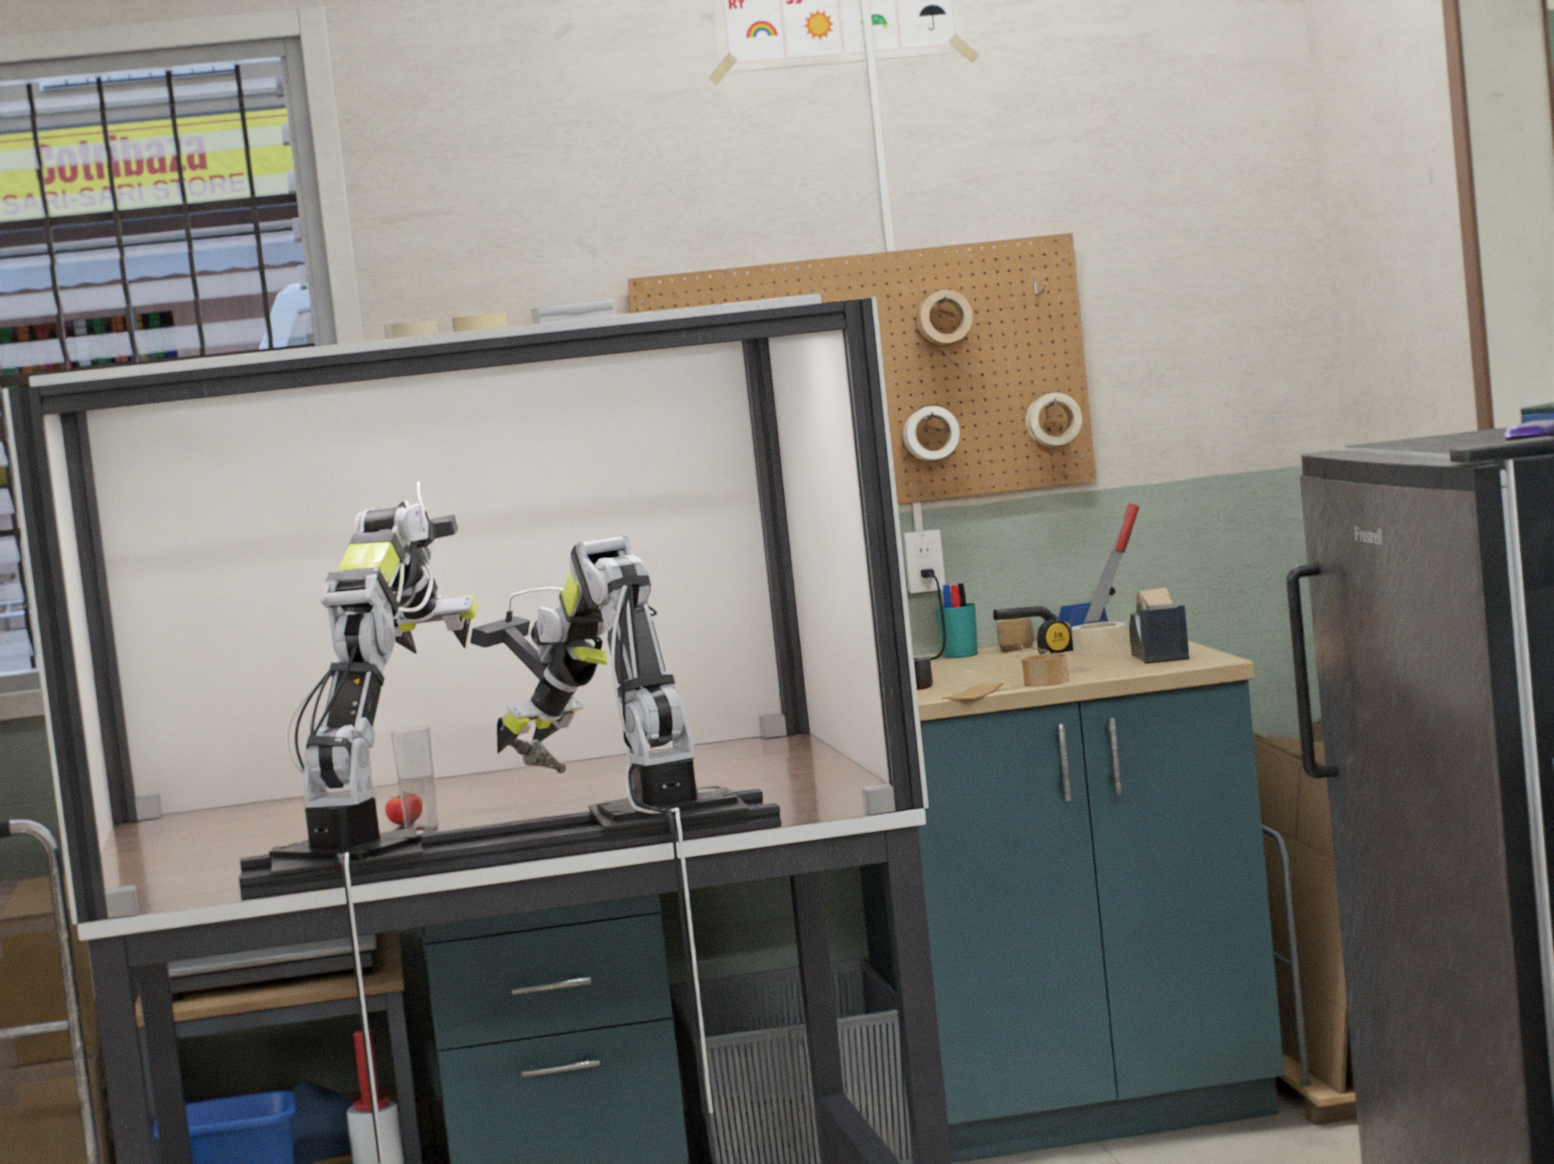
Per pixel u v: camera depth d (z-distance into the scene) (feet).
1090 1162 16.857
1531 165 16.567
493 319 17.835
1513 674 11.231
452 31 18.173
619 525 15.944
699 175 18.475
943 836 16.740
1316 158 19.081
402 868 12.922
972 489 18.820
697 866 13.137
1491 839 11.341
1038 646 18.217
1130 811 16.899
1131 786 16.889
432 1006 16.429
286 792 15.727
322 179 18.082
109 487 15.445
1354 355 18.832
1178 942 17.003
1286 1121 17.256
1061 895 16.874
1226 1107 17.365
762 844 13.150
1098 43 18.802
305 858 12.996
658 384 15.926
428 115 18.189
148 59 18.049
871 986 18.161
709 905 18.841
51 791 18.150
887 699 13.204
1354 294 18.697
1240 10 18.928
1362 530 12.189
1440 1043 12.026
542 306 18.387
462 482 15.775
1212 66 18.928
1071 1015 16.938
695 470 15.997
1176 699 16.890
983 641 18.985
